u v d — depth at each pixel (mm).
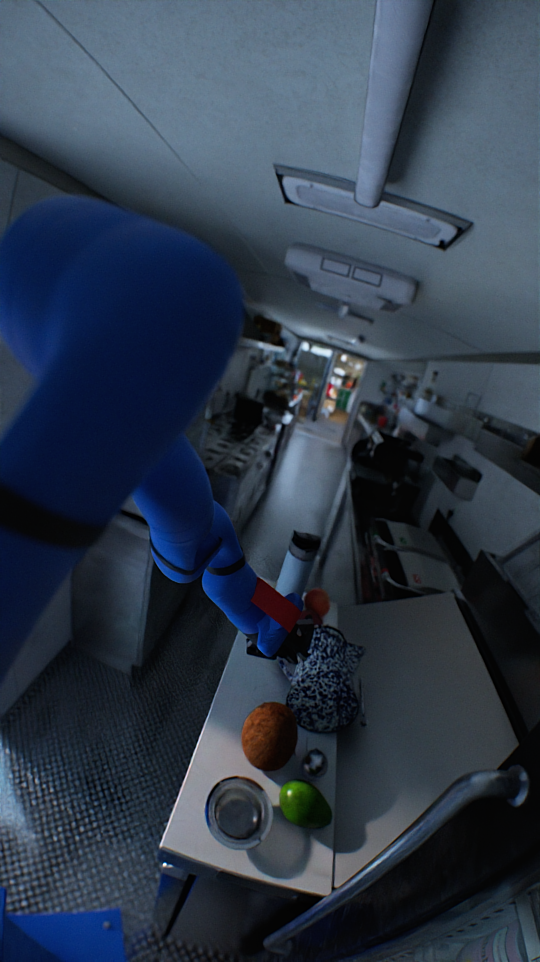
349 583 1706
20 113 520
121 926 701
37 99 482
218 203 990
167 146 669
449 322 1614
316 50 341
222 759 552
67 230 110
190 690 1653
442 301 1332
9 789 953
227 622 2173
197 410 164
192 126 582
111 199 1034
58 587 142
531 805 168
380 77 296
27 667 1284
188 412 154
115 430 119
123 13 300
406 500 2067
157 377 123
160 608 1679
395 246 966
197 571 391
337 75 379
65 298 104
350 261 1201
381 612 991
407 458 2333
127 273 104
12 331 122
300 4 272
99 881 809
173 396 136
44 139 636
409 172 568
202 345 134
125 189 947
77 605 1542
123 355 109
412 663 787
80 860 847
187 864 401
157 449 149
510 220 580
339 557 2319
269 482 4128
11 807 902
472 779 189
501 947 192
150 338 113
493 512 1377
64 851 852
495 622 760
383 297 1244
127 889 817
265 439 2873
